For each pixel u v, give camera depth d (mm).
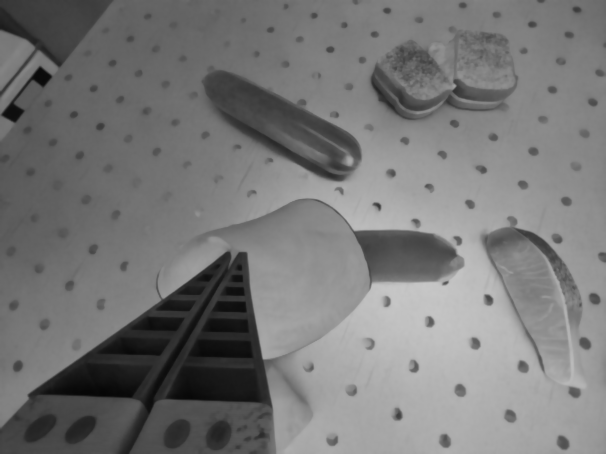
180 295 88
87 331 301
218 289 91
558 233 297
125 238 326
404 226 310
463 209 311
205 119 363
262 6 408
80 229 333
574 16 369
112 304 307
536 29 367
